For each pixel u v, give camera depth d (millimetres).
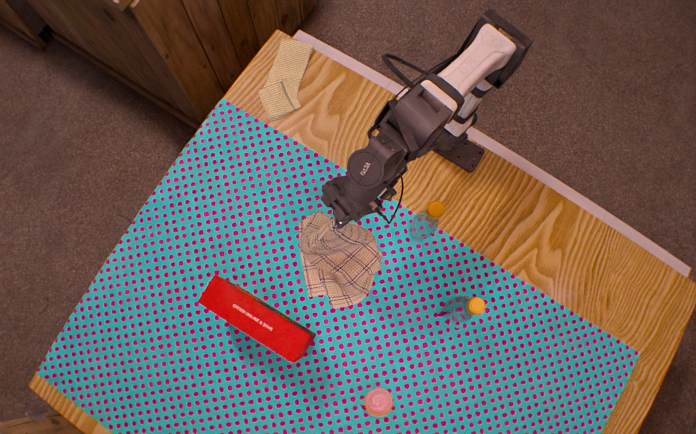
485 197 1201
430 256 1165
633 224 1933
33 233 1870
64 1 1447
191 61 1517
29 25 1890
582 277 1162
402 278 1152
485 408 1089
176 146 1963
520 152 1989
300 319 1127
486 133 2004
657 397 1777
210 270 1146
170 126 1982
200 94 1691
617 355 1119
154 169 1940
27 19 1860
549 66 2084
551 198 1204
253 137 1221
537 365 1113
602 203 1950
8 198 1900
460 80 745
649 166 1992
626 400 1096
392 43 2086
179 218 1172
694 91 2085
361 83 1260
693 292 1158
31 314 1797
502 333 1128
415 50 2081
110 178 1928
